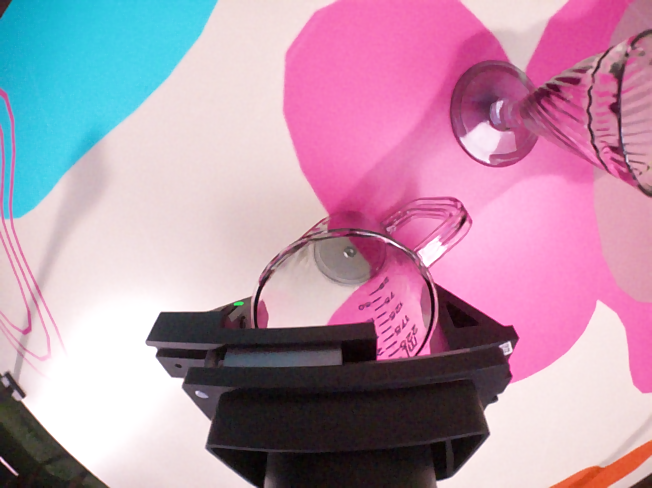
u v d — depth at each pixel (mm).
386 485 62
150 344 102
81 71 184
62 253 240
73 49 178
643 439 278
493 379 83
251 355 96
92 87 188
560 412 252
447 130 181
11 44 175
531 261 202
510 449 274
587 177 178
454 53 165
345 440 70
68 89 189
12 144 209
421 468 70
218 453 77
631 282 198
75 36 174
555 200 186
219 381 85
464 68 167
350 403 80
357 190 198
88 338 273
